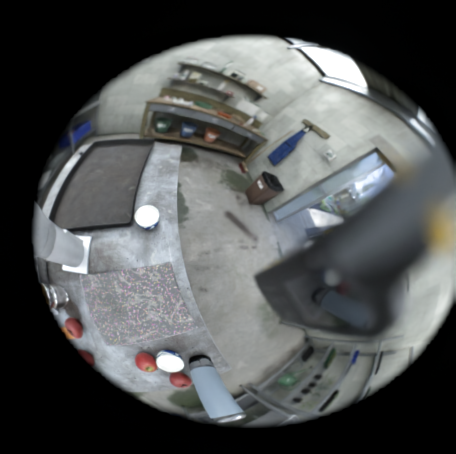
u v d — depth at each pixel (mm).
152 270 257
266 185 1621
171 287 270
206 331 260
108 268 171
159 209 340
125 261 216
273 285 88
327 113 909
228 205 1673
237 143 2297
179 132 1366
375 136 573
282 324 1314
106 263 171
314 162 1354
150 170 354
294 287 63
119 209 240
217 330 867
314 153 1317
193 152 1696
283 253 1960
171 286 272
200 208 1378
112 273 173
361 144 775
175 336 200
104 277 150
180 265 319
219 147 1820
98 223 178
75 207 108
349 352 718
